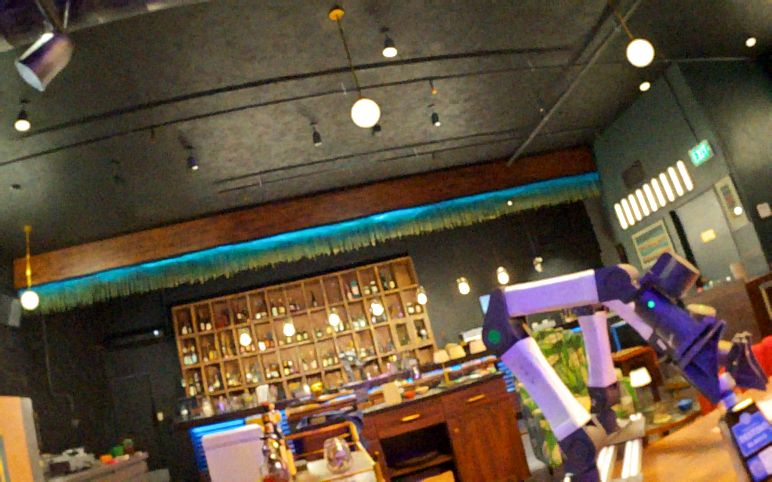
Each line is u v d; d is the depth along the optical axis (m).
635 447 0.995
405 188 6.669
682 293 0.678
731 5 4.101
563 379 3.466
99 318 8.246
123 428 7.745
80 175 4.303
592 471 0.757
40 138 3.553
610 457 0.996
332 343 8.636
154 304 8.479
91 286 5.761
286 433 5.735
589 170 7.157
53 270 5.691
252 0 2.952
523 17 3.817
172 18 2.878
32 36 2.153
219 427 5.666
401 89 4.511
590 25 4.107
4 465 0.470
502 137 6.183
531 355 0.858
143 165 4.514
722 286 3.602
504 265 9.563
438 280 9.300
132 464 3.116
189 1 2.358
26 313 5.713
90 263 5.794
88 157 4.067
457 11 3.579
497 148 6.502
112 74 3.179
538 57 4.487
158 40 3.025
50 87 3.054
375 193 6.591
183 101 3.767
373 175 6.338
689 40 4.686
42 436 5.279
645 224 6.347
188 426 5.444
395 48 3.872
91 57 2.941
